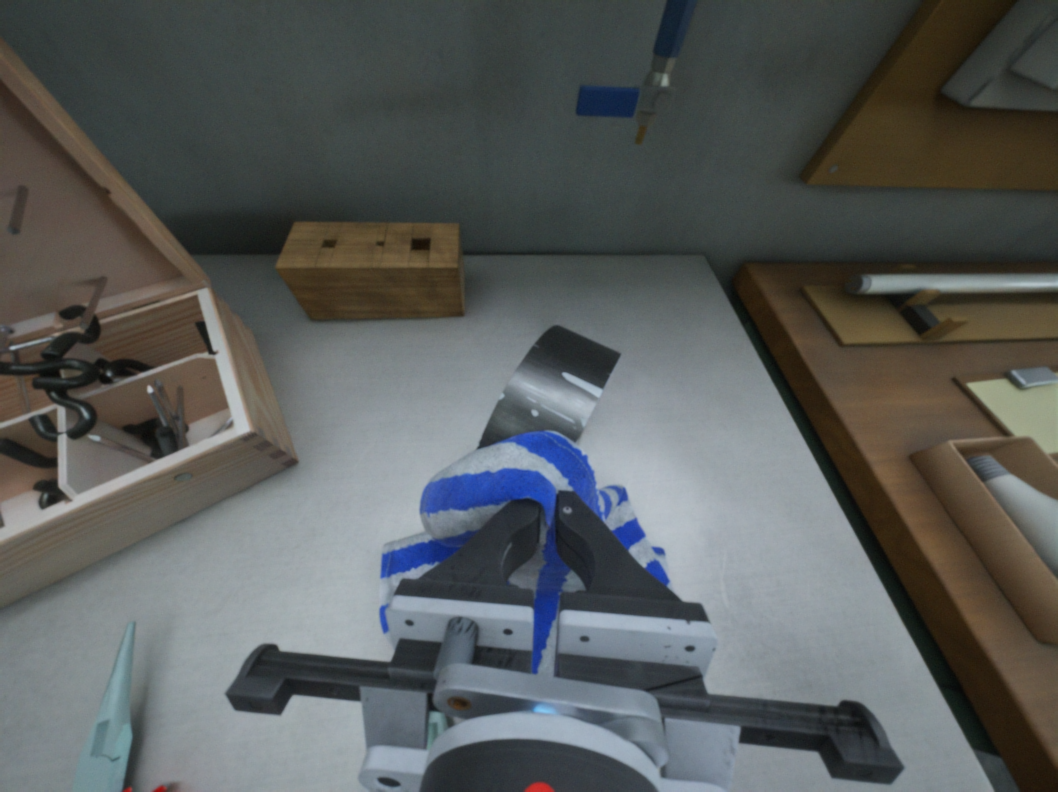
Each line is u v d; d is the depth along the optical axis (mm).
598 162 400
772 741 91
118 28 279
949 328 438
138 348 316
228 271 420
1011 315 497
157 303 301
